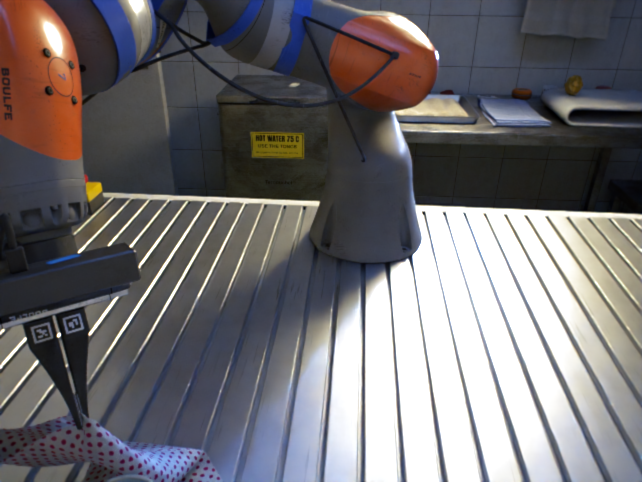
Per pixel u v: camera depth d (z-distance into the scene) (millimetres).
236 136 1946
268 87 1989
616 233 1138
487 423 671
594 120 1880
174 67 2303
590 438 655
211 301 903
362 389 738
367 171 965
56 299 382
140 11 575
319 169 1990
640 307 897
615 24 2114
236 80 2097
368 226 999
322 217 1054
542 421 690
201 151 2486
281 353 786
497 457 625
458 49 2196
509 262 1028
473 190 2497
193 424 666
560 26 2032
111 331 829
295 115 1895
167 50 2270
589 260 1035
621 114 1956
